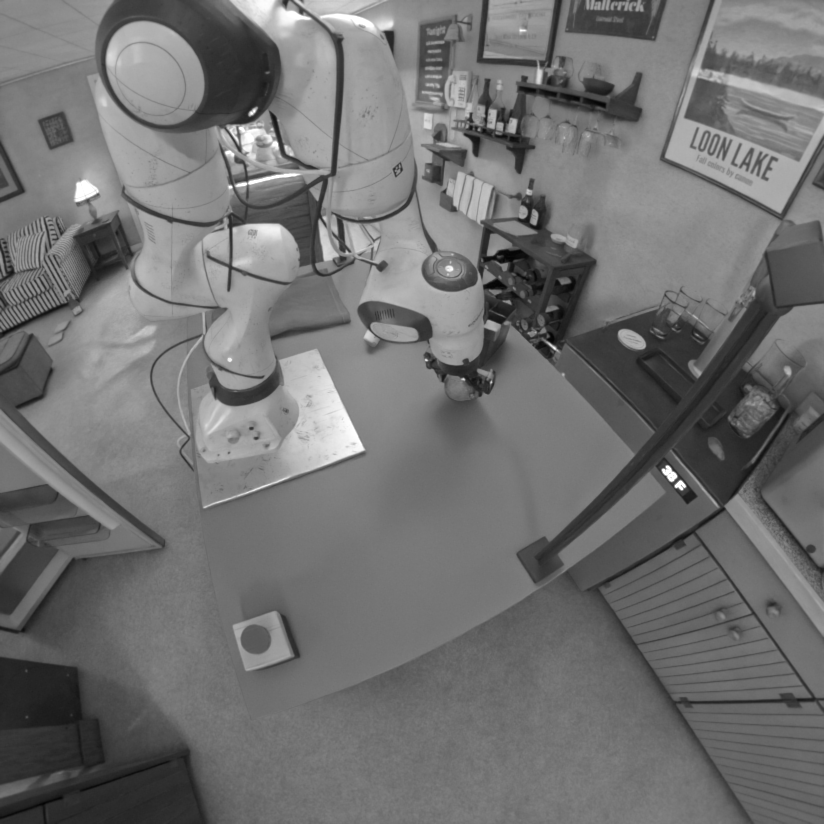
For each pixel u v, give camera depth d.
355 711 1.014
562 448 0.688
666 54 0.718
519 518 0.591
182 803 0.627
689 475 0.696
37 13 0.820
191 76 0.137
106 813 0.410
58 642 0.990
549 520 0.587
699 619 0.767
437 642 0.458
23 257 2.262
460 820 0.755
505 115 1.492
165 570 1.293
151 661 1.035
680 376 0.884
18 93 1.672
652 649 0.969
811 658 0.448
